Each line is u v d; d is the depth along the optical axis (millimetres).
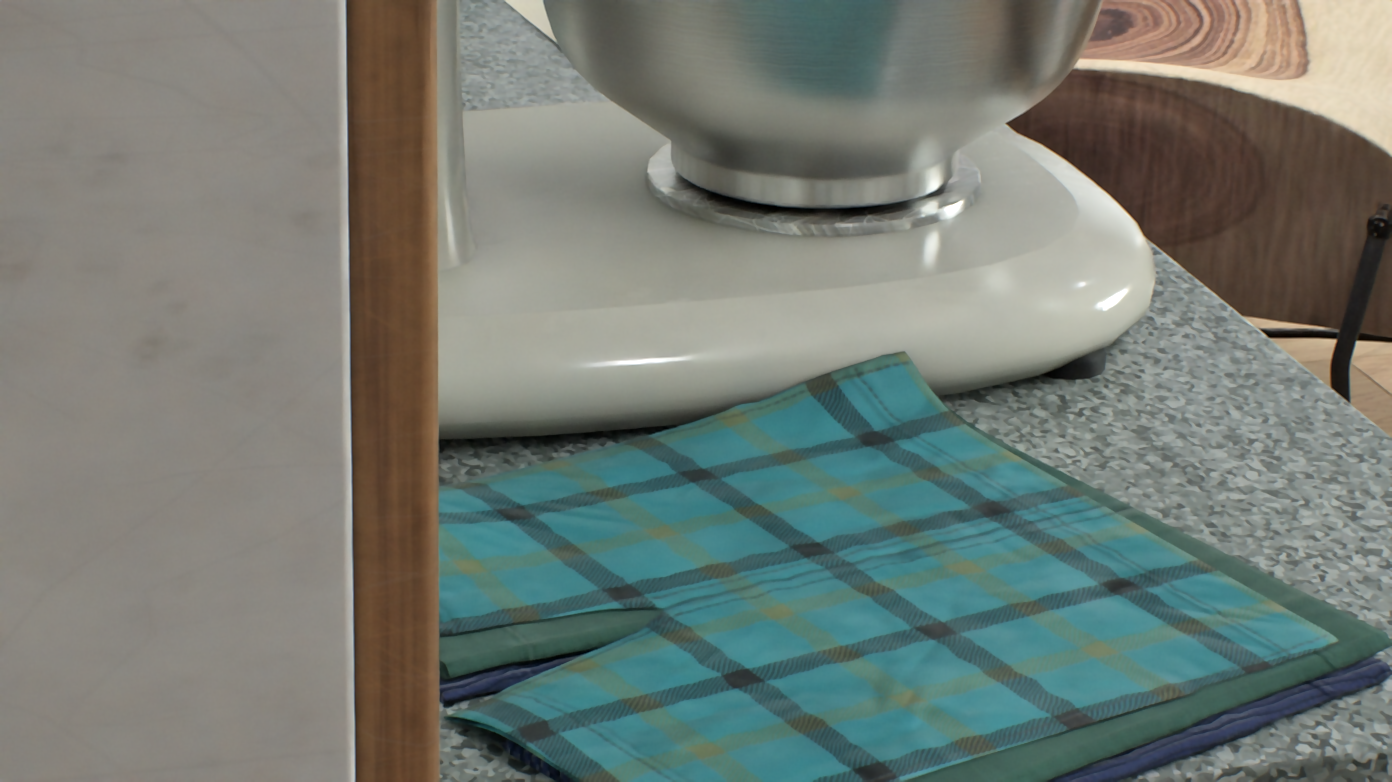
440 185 1171
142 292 467
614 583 1026
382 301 482
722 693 964
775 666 980
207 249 467
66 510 474
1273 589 1033
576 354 1130
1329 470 1134
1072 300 1186
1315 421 1170
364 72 471
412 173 477
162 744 489
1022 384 1195
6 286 461
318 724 494
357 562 495
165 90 458
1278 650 994
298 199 468
